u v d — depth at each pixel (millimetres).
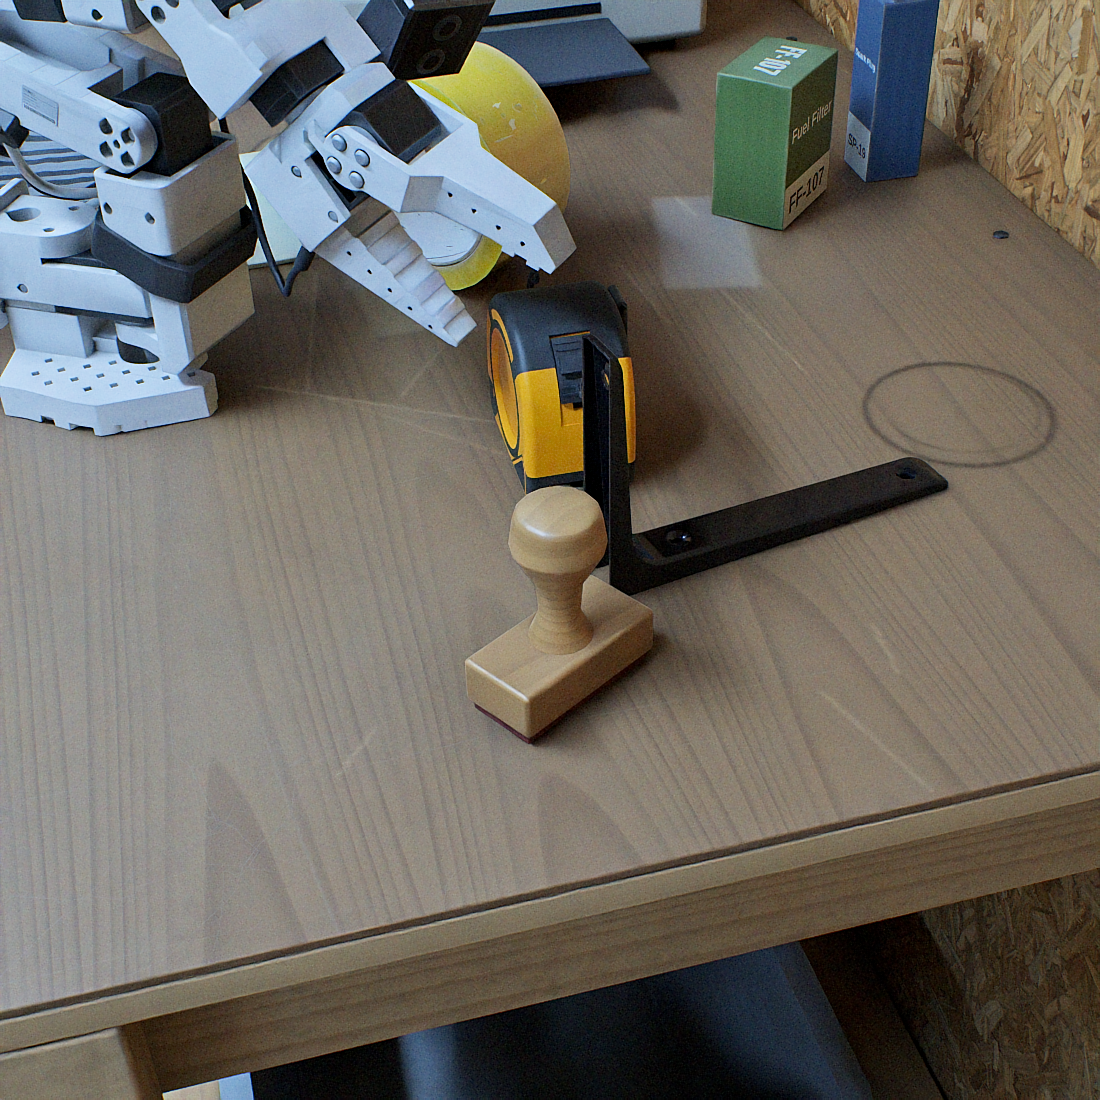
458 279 761
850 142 864
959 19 868
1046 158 808
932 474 638
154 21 568
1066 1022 958
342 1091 1169
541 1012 1218
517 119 721
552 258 564
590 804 511
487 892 484
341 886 487
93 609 593
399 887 486
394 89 573
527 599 591
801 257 792
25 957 469
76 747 537
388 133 565
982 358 714
